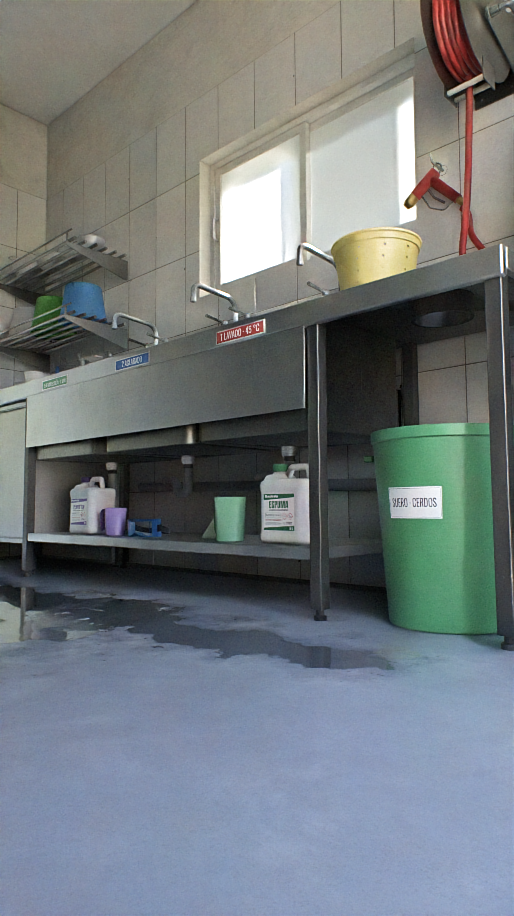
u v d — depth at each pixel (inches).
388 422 83.28
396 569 65.27
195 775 29.84
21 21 134.00
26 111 163.85
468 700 41.01
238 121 118.16
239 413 78.53
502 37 78.31
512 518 55.69
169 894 20.82
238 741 34.07
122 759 31.80
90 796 27.82
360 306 66.70
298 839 24.13
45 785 28.96
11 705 40.63
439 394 86.97
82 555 147.09
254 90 115.71
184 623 68.28
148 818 25.82
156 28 135.85
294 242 111.42
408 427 63.33
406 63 96.88
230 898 20.58
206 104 124.85
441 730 35.60
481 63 74.53
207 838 24.24
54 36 138.14
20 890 21.15
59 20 133.69
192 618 71.28
